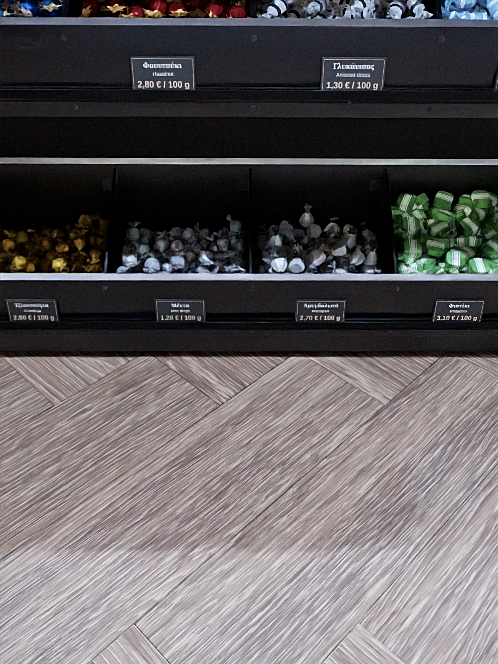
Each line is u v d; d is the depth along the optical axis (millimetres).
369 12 755
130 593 736
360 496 840
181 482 855
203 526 804
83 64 758
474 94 770
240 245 1048
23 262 972
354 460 885
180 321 984
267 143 1020
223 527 803
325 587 743
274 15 762
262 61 757
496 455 894
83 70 762
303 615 718
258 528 802
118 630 704
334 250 1004
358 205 1077
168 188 1055
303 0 774
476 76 770
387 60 757
